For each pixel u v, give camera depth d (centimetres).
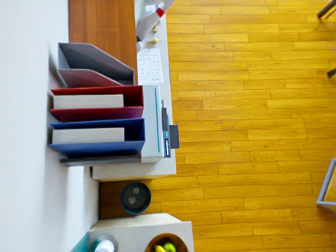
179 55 301.7
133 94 98.6
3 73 56.7
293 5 335.9
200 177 273.2
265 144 290.9
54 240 94.1
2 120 55.3
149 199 239.7
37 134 75.8
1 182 54.7
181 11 314.6
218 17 319.4
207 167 276.5
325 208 283.5
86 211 168.6
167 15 311.0
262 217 272.6
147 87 170.7
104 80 99.2
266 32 323.2
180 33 308.1
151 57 208.6
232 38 315.6
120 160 103.4
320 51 326.1
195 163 275.8
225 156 281.8
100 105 88.6
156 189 264.6
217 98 295.9
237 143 287.0
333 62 324.8
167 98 202.8
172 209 262.4
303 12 335.4
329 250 274.5
